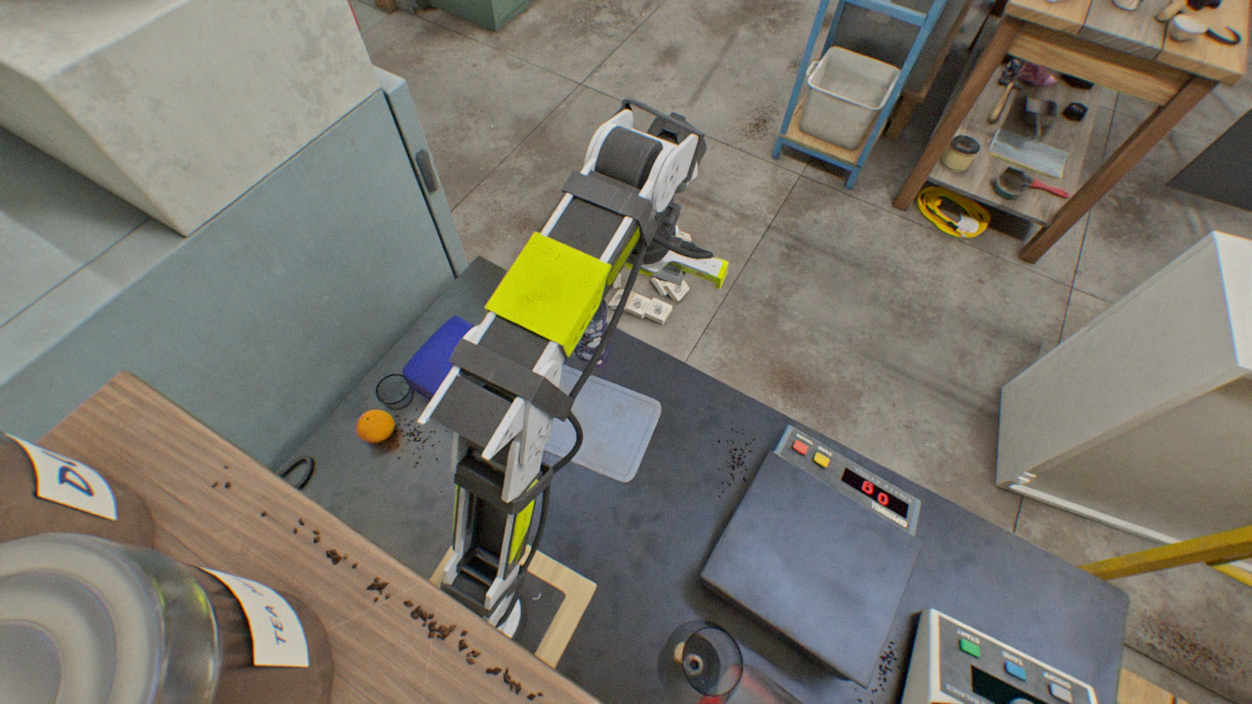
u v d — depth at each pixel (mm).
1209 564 1069
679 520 823
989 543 821
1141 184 2374
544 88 2558
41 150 679
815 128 2233
